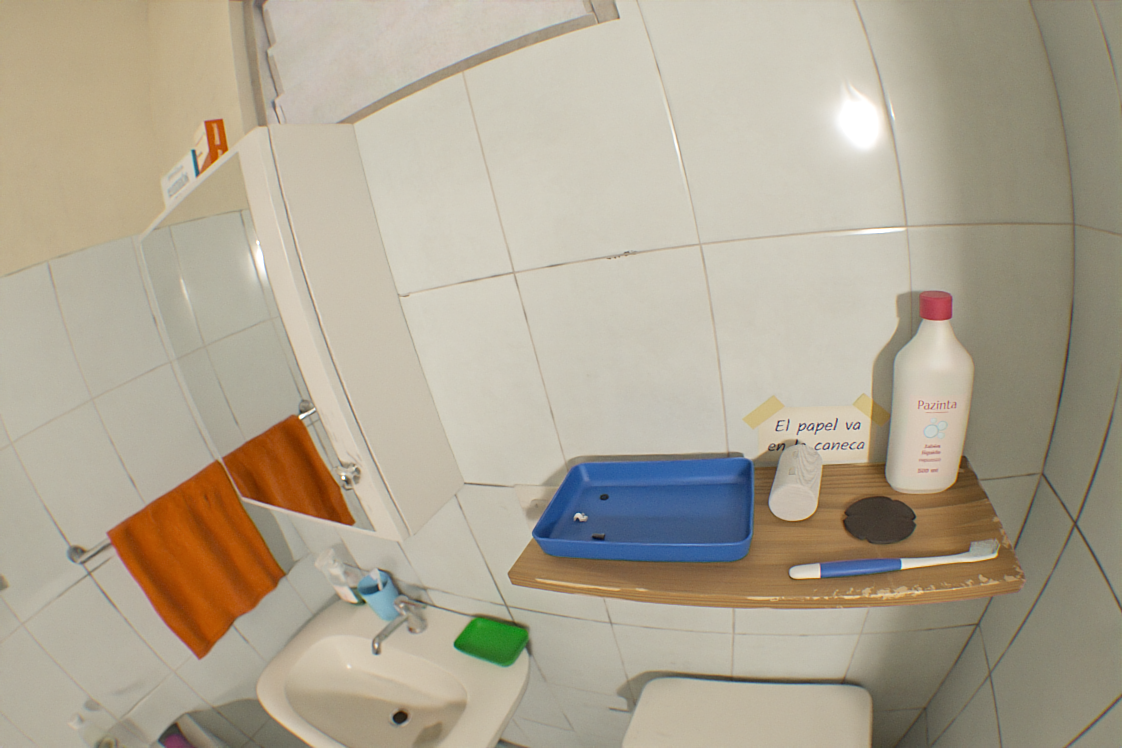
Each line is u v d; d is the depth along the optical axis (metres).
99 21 0.457
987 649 0.400
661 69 0.366
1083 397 0.275
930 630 0.490
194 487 0.737
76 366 0.576
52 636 0.416
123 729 0.465
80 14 0.405
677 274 0.448
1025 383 0.337
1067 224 0.260
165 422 0.754
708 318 0.455
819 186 0.361
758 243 0.406
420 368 0.617
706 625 0.636
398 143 0.496
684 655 0.686
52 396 0.525
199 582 0.705
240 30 0.523
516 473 0.637
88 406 0.596
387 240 0.558
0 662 0.288
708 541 0.400
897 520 0.343
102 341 0.629
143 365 0.714
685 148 0.393
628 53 0.369
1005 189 0.282
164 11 0.538
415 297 0.578
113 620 0.552
